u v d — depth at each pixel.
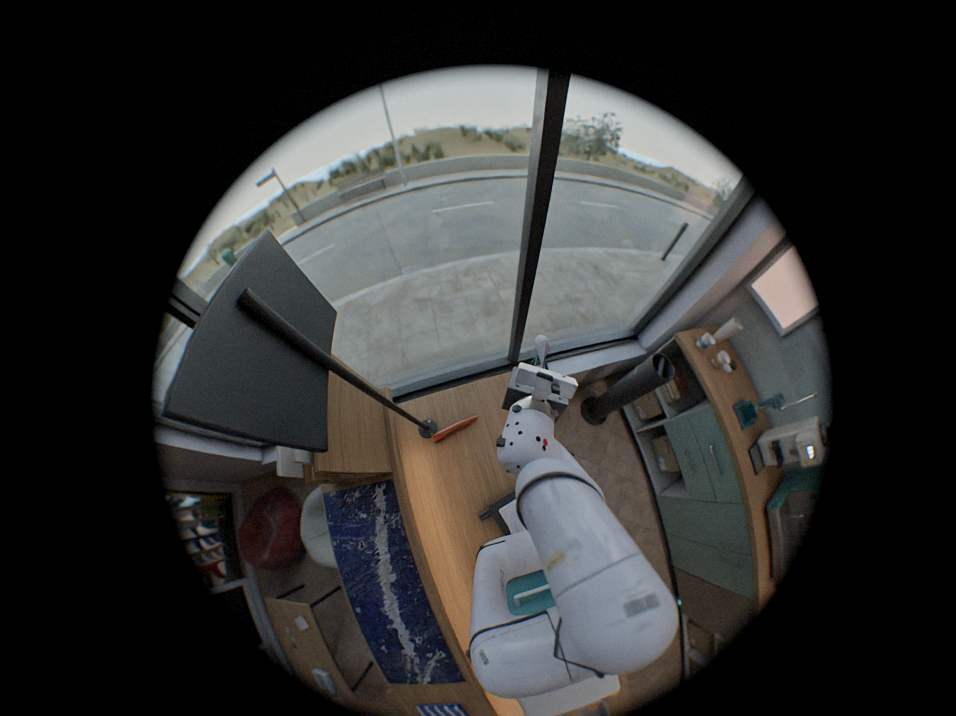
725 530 0.636
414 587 0.367
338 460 0.284
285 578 1.034
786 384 0.500
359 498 0.440
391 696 0.349
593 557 0.101
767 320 0.534
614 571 0.088
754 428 0.628
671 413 1.079
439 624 0.334
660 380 0.811
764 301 0.507
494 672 0.085
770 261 0.381
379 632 0.309
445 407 0.685
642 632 0.053
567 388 0.265
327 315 0.239
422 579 0.378
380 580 0.368
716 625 0.490
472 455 0.630
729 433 0.628
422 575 0.382
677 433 0.991
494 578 0.217
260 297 0.116
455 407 0.685
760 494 0.506
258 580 0.958
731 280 0.595
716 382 0.721
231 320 0.086
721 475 0.693
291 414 0.150
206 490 0.848
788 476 0.457
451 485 0.598
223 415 0.077
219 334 0.076
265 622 0.737
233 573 0.847
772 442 0.489
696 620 0.674
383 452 0.455
